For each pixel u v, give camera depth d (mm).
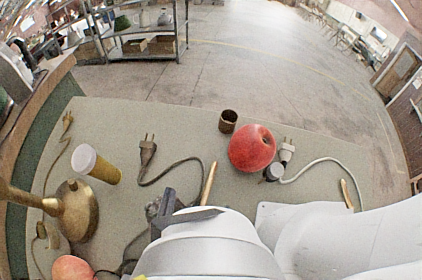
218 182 223
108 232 163
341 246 61
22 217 106
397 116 1716
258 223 192
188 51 1780
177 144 247
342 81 2044
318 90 1692
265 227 168
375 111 1850
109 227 167
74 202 147
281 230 128
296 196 220
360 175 247
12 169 101
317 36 3482
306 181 234
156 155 234
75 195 155
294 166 246
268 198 216
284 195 220
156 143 244
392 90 2162
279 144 265
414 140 1131
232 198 213
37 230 98
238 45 1994
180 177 221
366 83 2471
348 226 70
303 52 2299
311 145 272
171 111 279
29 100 148
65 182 164
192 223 80
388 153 1354
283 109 1406
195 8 3206
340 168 252
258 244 54
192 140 253
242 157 190
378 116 1794
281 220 147
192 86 1433
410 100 1109
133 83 1412
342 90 1862
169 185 213
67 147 216
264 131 200
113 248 151
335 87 1850
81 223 139
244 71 1643
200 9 3149
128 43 1599
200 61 1669
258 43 2136
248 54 1876
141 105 281
